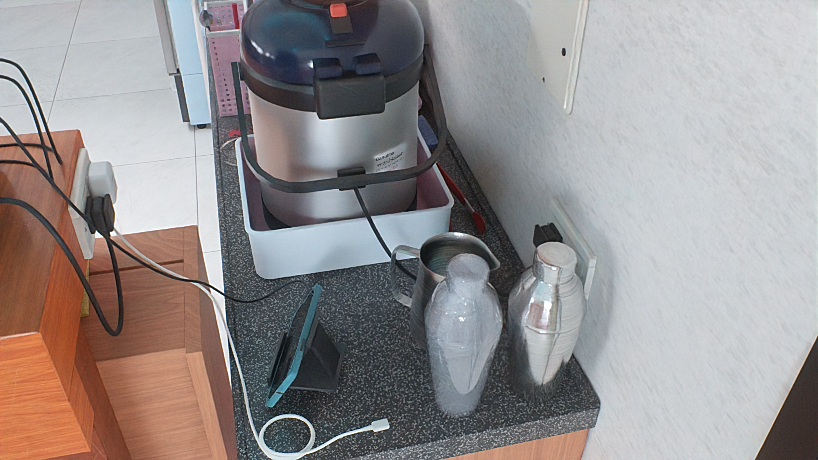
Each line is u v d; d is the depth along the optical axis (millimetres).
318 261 1062
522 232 1081
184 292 898
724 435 647
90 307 874
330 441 844
